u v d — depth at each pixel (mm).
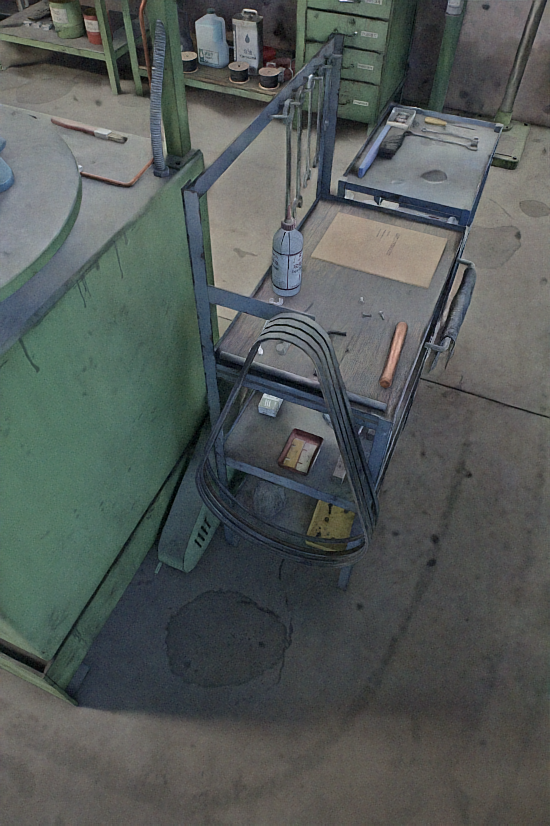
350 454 1149
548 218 3020
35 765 1484
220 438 1402
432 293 1359
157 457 1555
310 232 1502
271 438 1514
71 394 1087
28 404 978
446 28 3236
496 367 2362
